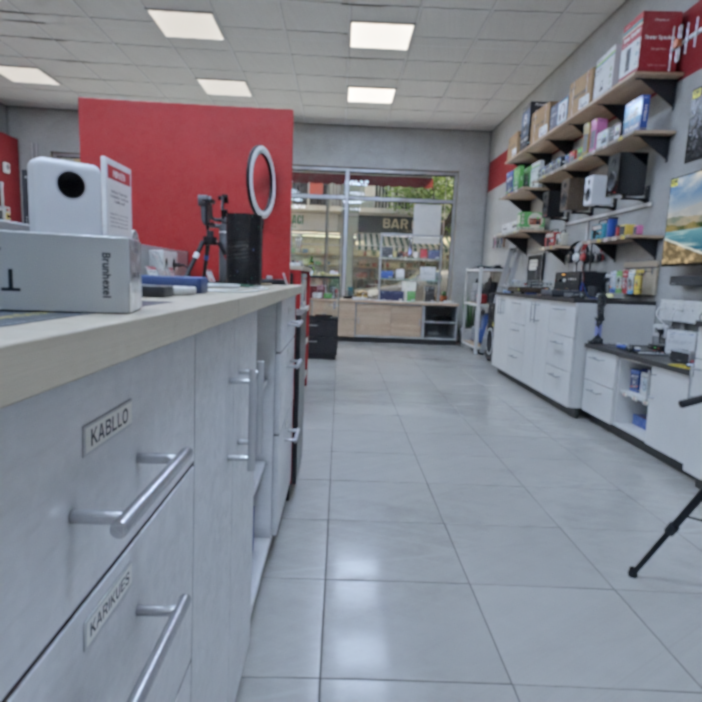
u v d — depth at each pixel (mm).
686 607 1792
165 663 648
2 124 8688
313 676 1407
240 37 5813
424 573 1913
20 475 332
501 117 8209
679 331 3592
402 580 1863
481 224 9114
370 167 8974
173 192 2287
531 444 3505
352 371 5962
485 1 4892
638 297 4384
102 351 382
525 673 1453
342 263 9243
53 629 381
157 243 2311
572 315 4188
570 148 5752
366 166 8971
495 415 4232
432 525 2287
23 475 335
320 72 6687
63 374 330
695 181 3575
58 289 461
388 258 8868
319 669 1433
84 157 2265
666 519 2459
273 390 1815
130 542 525
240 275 1639
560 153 6075
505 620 1672
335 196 9088
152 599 588
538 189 6135
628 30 4124
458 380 5671
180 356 653
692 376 2887
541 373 4770
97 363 375
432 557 2025
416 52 6000
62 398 378
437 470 2950
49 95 8134
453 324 8881
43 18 5638
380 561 1981
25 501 339
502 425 3942
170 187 2284
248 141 2267
